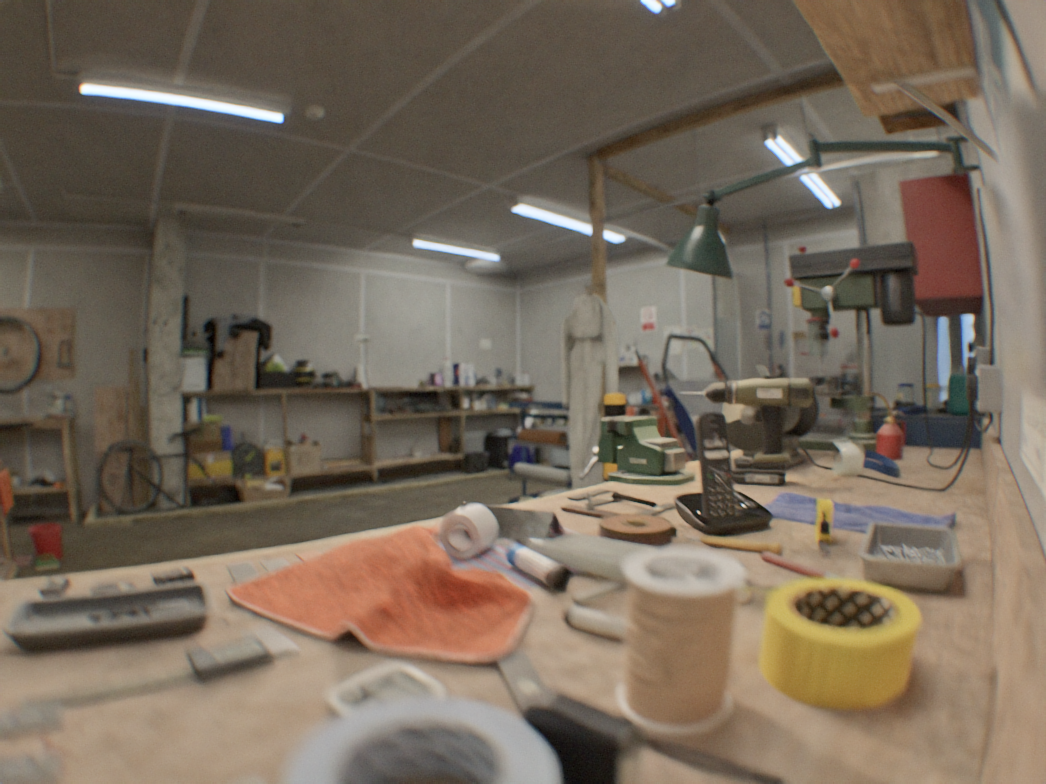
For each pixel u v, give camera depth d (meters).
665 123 2.831
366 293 5.683
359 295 5.623
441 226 4.926
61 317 3.420
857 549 0.560
